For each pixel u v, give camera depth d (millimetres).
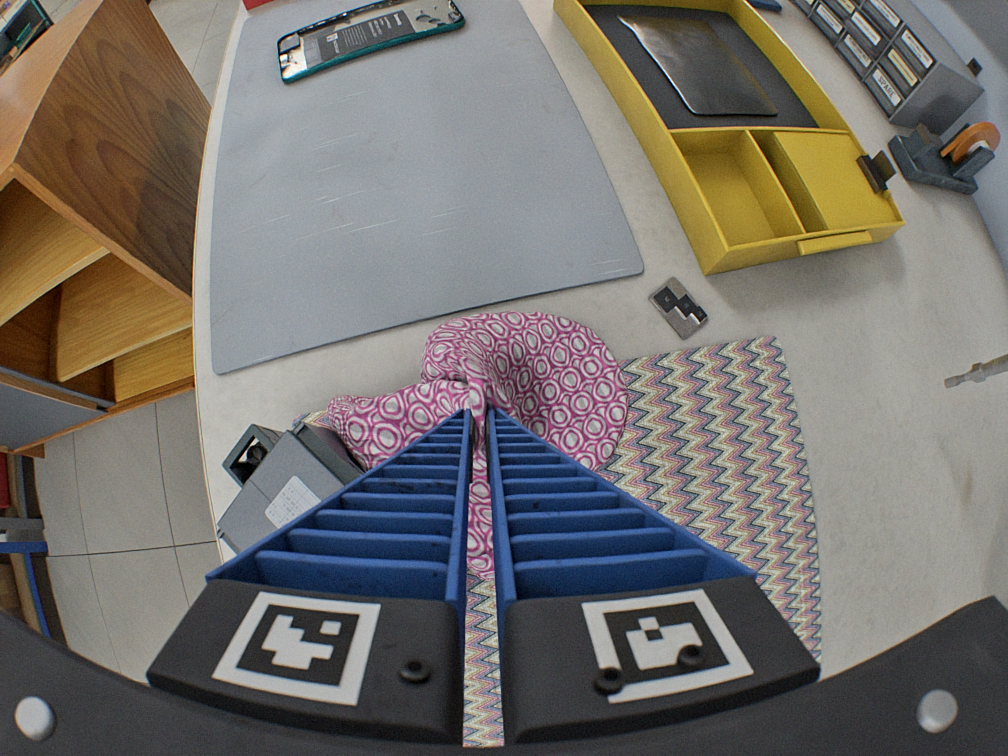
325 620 54
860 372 261
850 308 271
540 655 50
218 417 254
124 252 412
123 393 889
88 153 322
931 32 219
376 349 263
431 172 284
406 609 58
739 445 249
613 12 325
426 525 87
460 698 57
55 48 245
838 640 223
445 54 310
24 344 600
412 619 56
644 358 260
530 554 79
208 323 266
